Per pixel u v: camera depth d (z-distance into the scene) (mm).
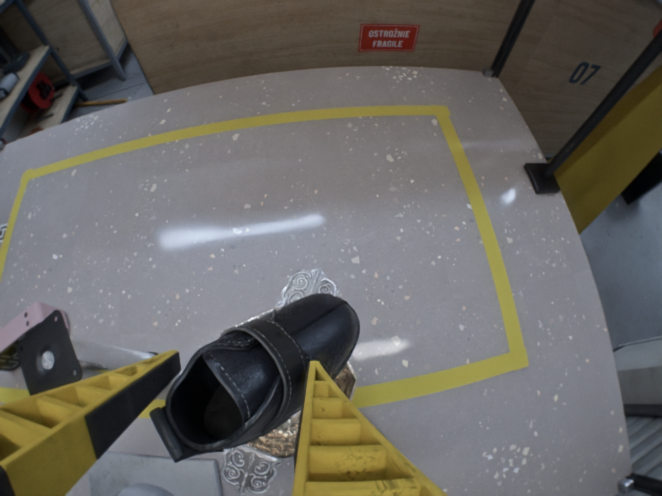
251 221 442
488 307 404
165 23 545
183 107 534
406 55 770
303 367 145
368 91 555
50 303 376
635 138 508
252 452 242
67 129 522
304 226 442
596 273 1282
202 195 457
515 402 352
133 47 571
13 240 415
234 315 390
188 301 394
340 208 454
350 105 538
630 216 1437
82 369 192
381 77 575
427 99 555
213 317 388
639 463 417
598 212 709
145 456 301
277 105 534
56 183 465
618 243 1357
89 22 1279
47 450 52
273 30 642
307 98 542
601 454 311
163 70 663
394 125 522
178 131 508
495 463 319
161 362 127
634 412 637
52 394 76
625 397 735
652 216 1453
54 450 54
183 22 558
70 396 83
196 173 473
